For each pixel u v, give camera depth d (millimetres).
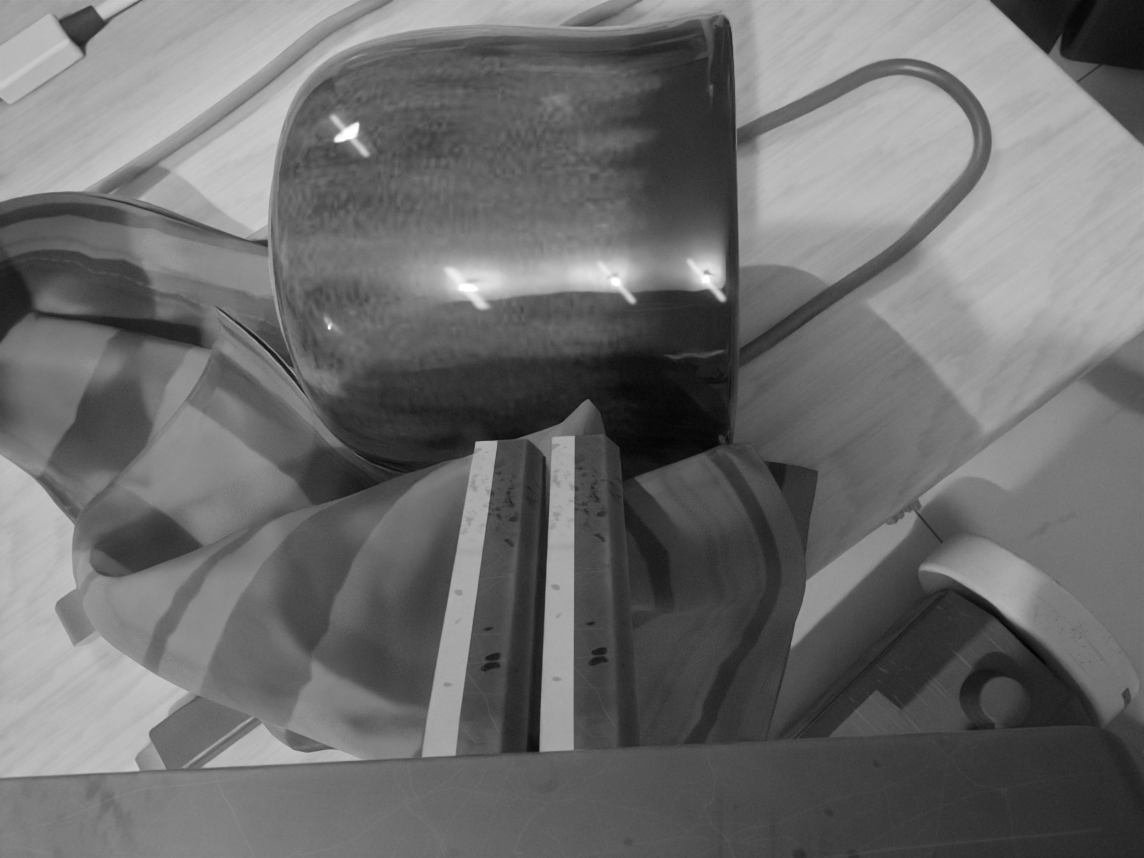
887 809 66
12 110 273
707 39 156
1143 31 1009
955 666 755
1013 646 754
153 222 239
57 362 227
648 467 212
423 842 66
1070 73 1099
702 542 151
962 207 233
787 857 63
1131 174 230
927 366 224
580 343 155
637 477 152
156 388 228
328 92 160
